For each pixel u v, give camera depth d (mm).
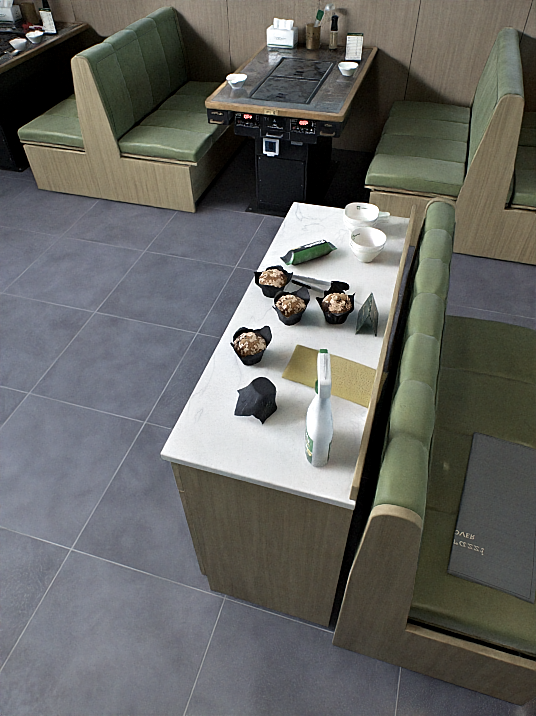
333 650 1647
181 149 3228
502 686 1457
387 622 1375
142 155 3348
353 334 1444
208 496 1276
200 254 3173
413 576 1141
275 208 3483
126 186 3502
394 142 3252
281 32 3524
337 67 3289
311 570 1408
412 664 1551
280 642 1665
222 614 1726
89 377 2477
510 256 3040
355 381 1310
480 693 1561
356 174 3865
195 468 1194
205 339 2649
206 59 3979
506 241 2983
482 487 1554
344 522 1165
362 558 1153
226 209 3539
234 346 1345
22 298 2899
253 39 3782
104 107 3149
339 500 1092
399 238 1773
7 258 3170
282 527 1276
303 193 3348
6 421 2300
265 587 1604
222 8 3700
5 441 2225
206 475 1202
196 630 1693
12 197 3693
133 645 1665
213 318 2761
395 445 1105
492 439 1673
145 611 1736
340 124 2797
